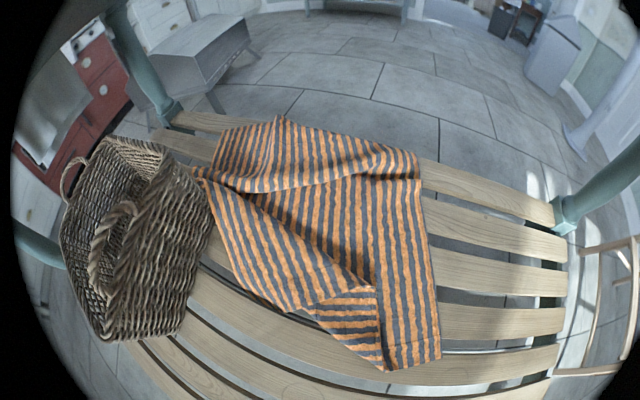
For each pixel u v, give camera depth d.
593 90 0.816
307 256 0.270
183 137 0.434
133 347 0.154
